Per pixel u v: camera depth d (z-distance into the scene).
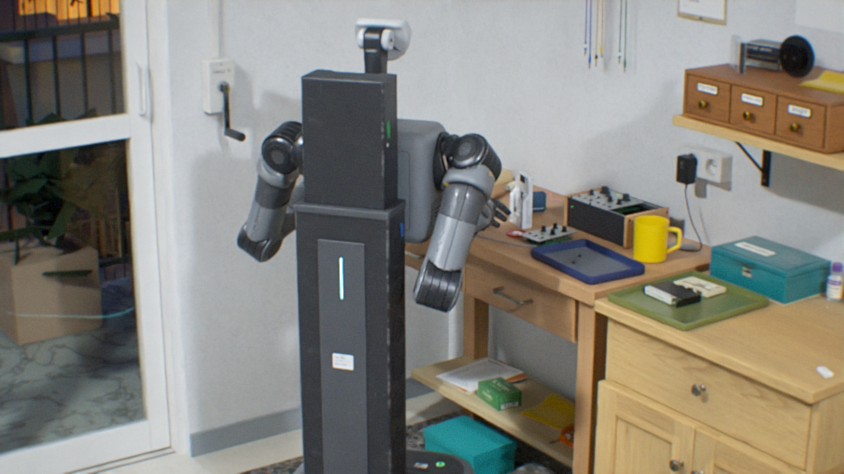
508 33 4.005
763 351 2.809
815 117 2.764
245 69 3.875
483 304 4.206
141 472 3.958
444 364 4.204
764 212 3.318
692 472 2.908
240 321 4.056
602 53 3.640
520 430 3.768
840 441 2.719
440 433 4.007
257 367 4.126
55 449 3.893
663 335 2.932
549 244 3.458
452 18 4.211
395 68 4.154
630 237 3.443
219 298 3.999
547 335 4.087
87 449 3.952
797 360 2.762
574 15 3.760
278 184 3.271
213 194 3.910
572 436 3.691
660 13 3.493
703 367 2.893
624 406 3.094
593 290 3.159
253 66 3.887
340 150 2.985
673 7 3.452
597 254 3.388
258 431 4.166
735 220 3.401
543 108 3.933
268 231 3.389
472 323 4.210
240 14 3.826
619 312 3.036
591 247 3.429
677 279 3.208
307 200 3.041
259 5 3.852
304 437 3.189
